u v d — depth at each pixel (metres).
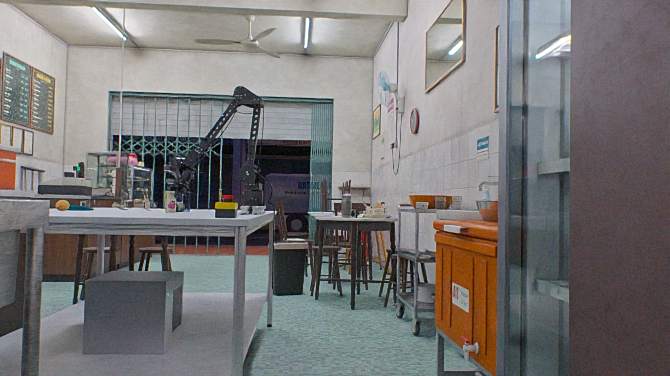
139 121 8.200
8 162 2.578
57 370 1.838
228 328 2.501
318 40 7.444
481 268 1.786
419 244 4.954
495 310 1.656
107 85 7.931
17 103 6.512
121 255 6.218
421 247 4.874
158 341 2.055
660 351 0.557
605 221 0.661
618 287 0.631
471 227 1.883
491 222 2.033
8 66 6.291
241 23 6.802
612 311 0.642
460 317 1.998
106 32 7.277
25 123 6.715
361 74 8.239
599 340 0.668
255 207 2.297
